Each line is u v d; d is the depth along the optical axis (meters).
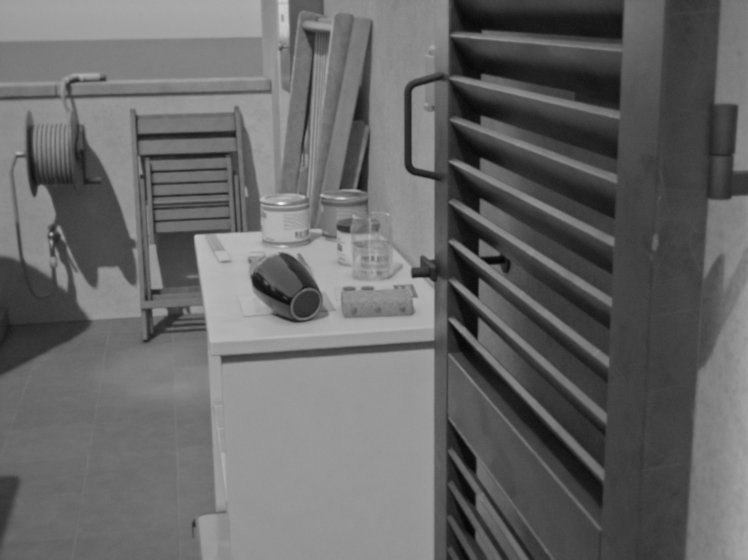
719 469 0.870
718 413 0.867
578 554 0.922
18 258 4.377
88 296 4.467
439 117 1.288
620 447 0.821
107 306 4.492
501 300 1.432
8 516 2.757
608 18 0.845
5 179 4.295
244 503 1.590
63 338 4.241
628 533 0.816
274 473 1.588
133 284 4.490
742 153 0.808
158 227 4.254
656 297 0.755
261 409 1.560
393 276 1.856
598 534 0.875
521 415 1.114
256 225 4.528
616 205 0.802
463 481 1.364
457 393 1.282
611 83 0.849
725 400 0.854
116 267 4.460
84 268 4.437
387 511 1.637
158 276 4.502
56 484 2.939
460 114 1.251
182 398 3.574
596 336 1.112
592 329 1.122
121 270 4.467
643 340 0.770
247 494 1.588
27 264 4.390
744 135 0.803
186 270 4.518
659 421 0.779
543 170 0.993
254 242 2.136
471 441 1.234
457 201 1.252
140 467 3.042
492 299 1.473
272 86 4.356
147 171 4.232
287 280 1.578
